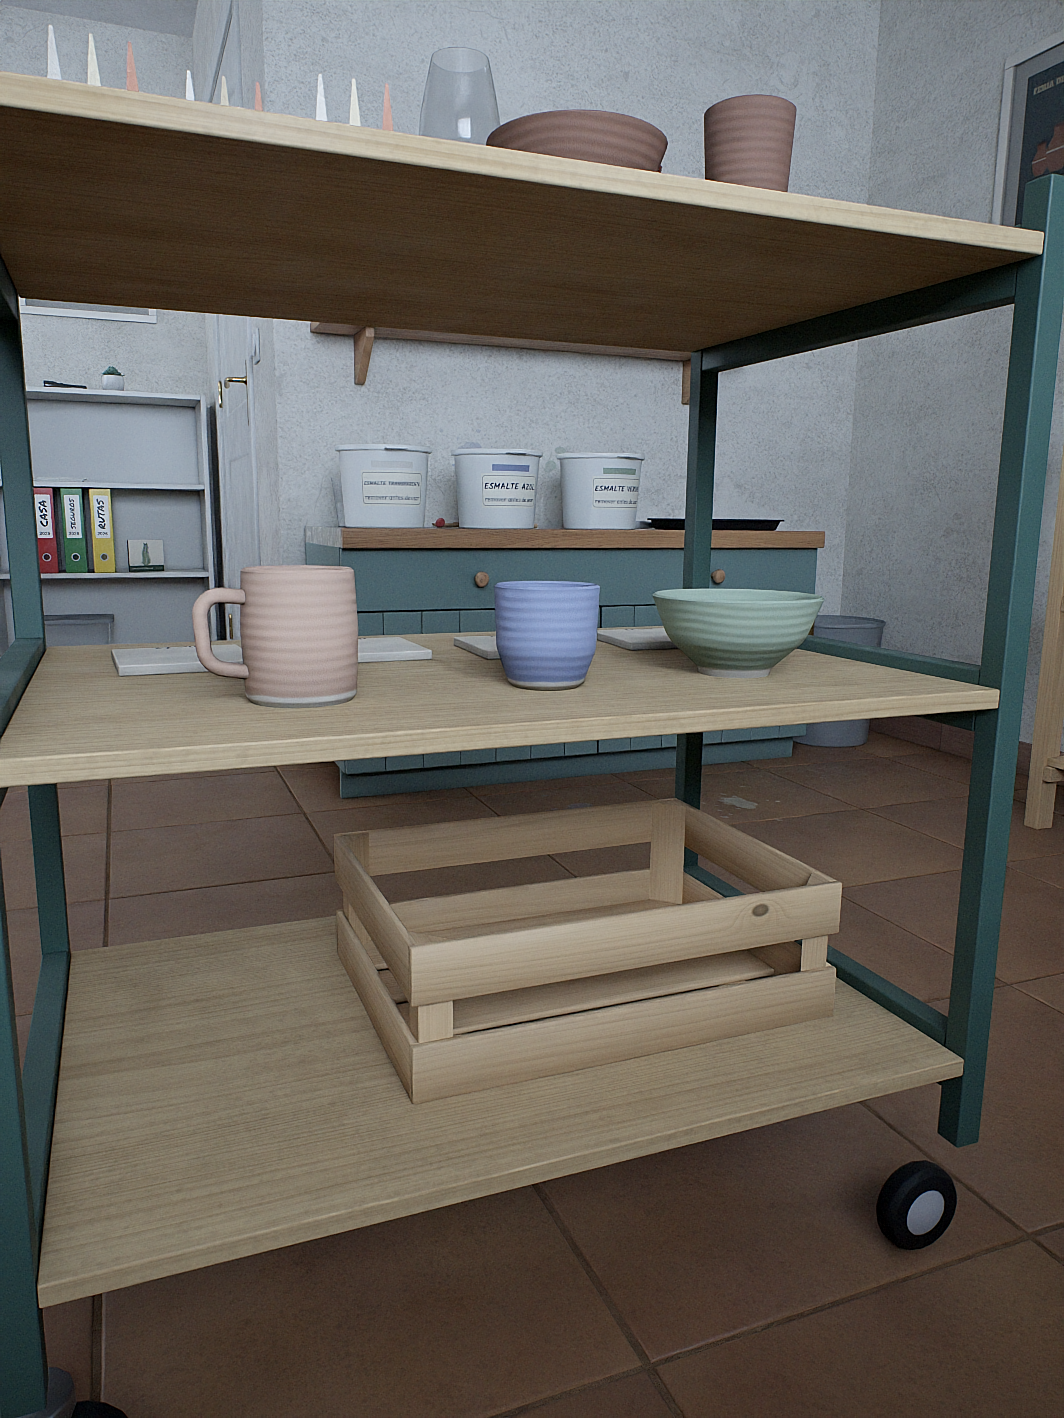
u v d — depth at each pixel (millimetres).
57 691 749
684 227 686
